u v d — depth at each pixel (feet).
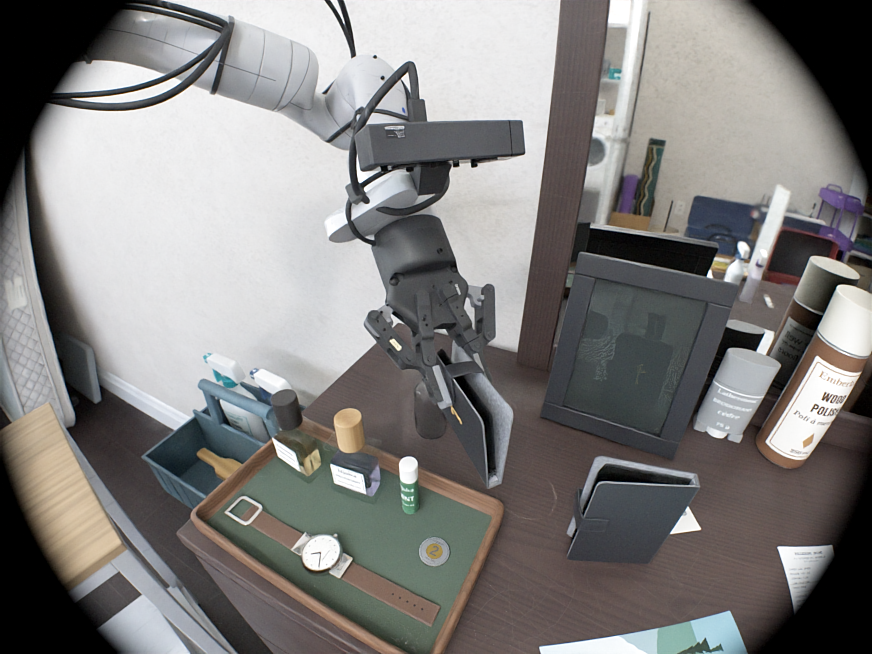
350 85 1.217
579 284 1.444
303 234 2.414
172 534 3.812
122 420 5.178
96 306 4.449
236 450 2.689
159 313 3.742
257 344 3.223
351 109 1.279
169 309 3.608
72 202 3.552
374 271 2.321
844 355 1.126
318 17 1.706
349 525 1.229
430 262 1.149
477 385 1.157
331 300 2.595
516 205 1.784
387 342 1.110
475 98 1.627
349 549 1.161
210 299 3.207
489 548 1.143
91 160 3.051
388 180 1.026
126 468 4.485
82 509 1.397
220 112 2.217
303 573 1.090
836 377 1.165
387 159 0.821
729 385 1.446
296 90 1.133
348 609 1.010
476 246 1.967
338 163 2.063
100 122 2.755
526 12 1.384
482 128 0.901
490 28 1.464
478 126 0.895
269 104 1.149
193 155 2.485
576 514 1.071
